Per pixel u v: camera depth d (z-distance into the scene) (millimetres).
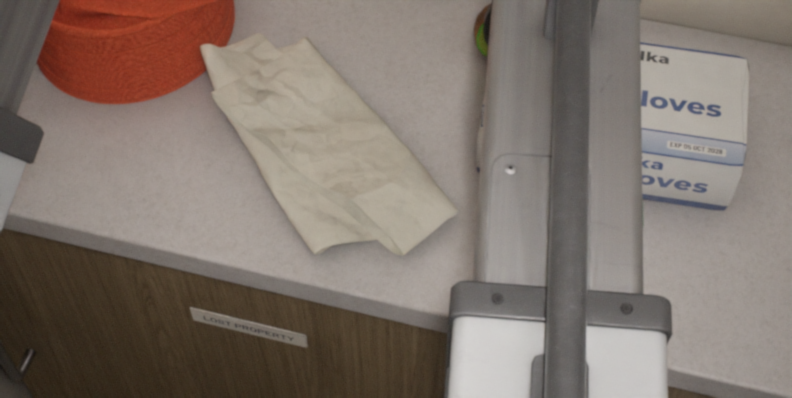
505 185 488
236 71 1013
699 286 905
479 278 468
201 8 1005
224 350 1078
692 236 933
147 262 976
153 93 1018
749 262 918
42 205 955
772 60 1047
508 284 456
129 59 985
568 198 442
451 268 916
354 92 1015
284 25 1076
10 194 460
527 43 525
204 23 1015
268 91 1001
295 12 1086
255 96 993
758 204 952
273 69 1021
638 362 439
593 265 468
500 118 505
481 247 475
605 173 490
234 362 1094
